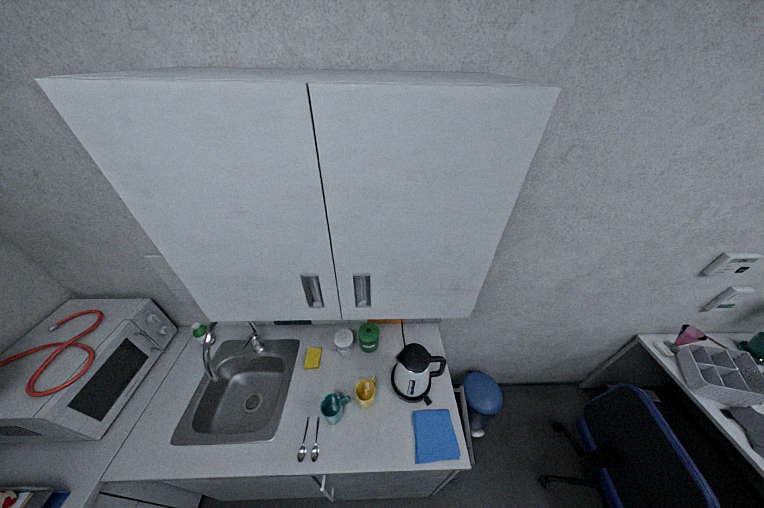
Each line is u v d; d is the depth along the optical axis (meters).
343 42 0.595
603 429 1.147
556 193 0.869
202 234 0.535
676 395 1.866
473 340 1.476
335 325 1.313
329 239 0.555
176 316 1.248
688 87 0.675
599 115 0.713
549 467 1.543
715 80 0.667
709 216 0.951
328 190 0.479
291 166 0.447
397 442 0.924
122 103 0.378
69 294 1.109
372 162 0.447
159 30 0.572
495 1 0.557
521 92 0.384
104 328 0.984
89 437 0.878
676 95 0.687
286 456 0.887
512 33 0.593
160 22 0.563
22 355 0.887
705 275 1.166
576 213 0.925
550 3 0.562
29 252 0.966
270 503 1.401
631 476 1.003
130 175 0.449
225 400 1.142
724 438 1.610
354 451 0.901
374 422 0.972
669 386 1.910
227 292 0.655
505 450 1.606
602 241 1.015
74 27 0.565
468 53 0.615
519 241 1.002
